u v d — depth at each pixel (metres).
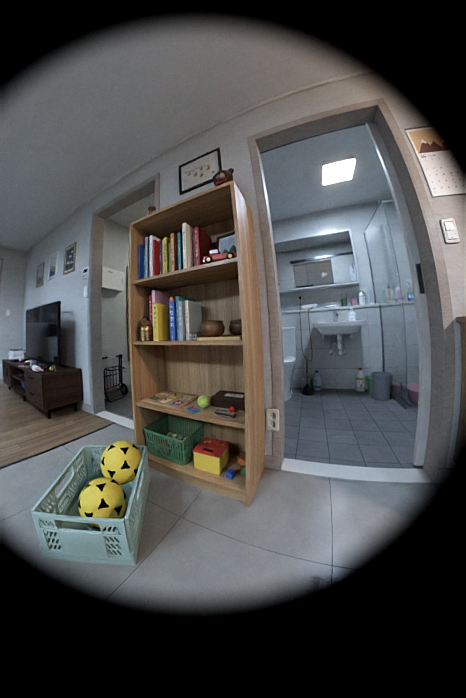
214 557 0.515
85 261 2.027
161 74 0.906
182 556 0.523
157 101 1.088
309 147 1.465
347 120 0.902
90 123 1.181
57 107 0.997
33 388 1.710
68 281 2.204
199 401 1.003
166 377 1.371
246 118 1.171
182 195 1.409
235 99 1.090
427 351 0.765
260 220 1.108
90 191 1.955
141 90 0.997
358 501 0.646
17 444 1.153
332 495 0.720
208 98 1.085
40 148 1.293
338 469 0.884
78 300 2.053
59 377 1.741
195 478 0.882
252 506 0.742
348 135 1.274
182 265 1.098
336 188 1.981
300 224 2.621
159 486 0.901
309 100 0.954
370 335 2.034
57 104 0.976
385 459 0.858
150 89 0.997
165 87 0.993
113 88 0.955
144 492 0.796
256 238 1.120
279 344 1.028
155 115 1.195
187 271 0.982
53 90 0.875
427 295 0.760
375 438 1.077
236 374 1.122
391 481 0.694
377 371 1.801
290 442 1.232
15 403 1.943
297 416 1.615
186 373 1.290
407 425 1.116
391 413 1.347
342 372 2.167
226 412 0.893
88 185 1.857
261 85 0.978
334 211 2.391
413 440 0.936
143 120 1.226
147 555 0.522
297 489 0.805
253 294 0.967
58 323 1.862
